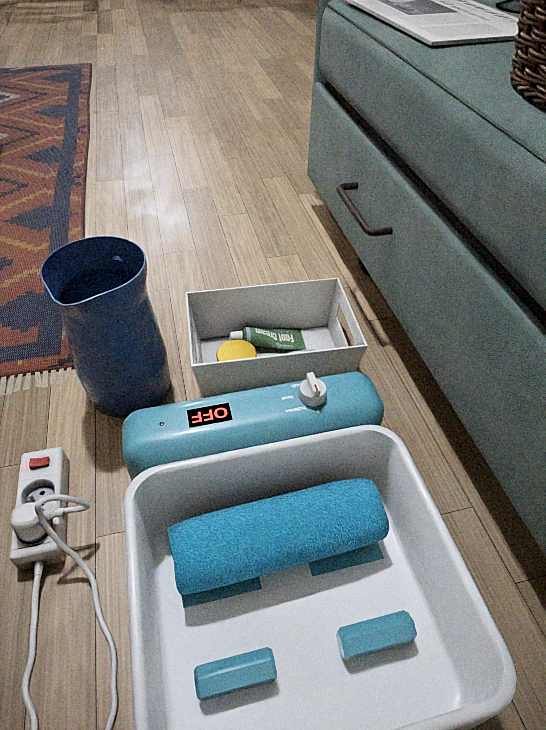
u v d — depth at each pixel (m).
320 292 0.868
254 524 0.545
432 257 0.670
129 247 0.684
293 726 0.486
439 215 0.657
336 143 0.944
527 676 0.536
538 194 0.465
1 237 1.104
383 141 0.813
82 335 0.652
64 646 0.551
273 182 1.305
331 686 0.509
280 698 0.502
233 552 0.529
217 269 1.038
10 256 1.055
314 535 0.546
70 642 0.554
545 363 0.494
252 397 0.607
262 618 0.553
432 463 0.720
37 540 0.596
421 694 0.505
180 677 0.513
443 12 0.782
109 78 1.858
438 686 0.510
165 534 0.619
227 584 0.541
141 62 1.996
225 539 0.534
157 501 0.587
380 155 0.784
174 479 0.567
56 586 0.595
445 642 0.534
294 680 0.513
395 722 0.489
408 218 0.717
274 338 0.866
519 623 0.573
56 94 1.725
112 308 0.622
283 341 0.871
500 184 0.513
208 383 0.751
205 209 1.205
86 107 1.641
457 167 0.580
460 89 0.583
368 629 0.517
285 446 0.578
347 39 0.823
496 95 0.551
